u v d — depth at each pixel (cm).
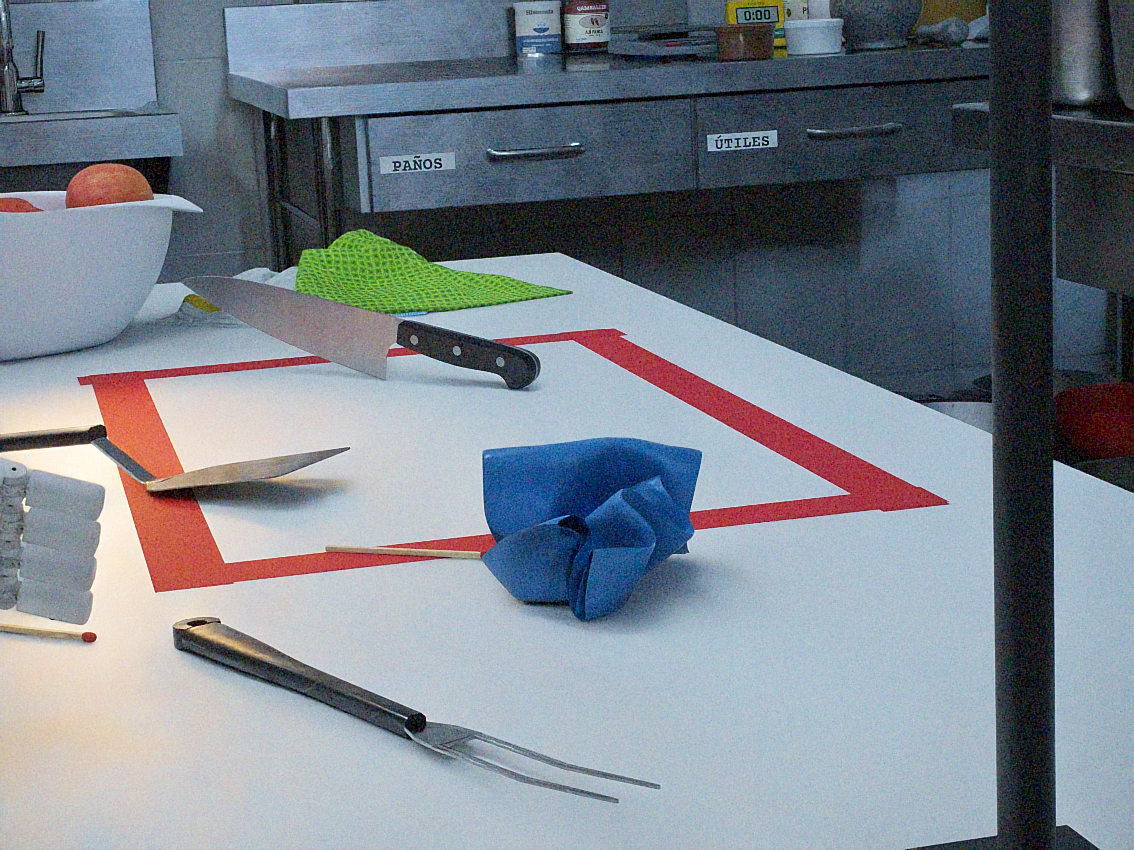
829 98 305.6
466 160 294.3
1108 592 103.6
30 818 81.7
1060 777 80.8
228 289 173.0
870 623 100.5
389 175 292.0
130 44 348.6
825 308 387.9
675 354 172.8
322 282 202.2
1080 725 86.1
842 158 307.6
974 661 94.4
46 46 345.4
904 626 99.8
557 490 107.9
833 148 307.0
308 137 334.9
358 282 205.1
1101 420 342.4
